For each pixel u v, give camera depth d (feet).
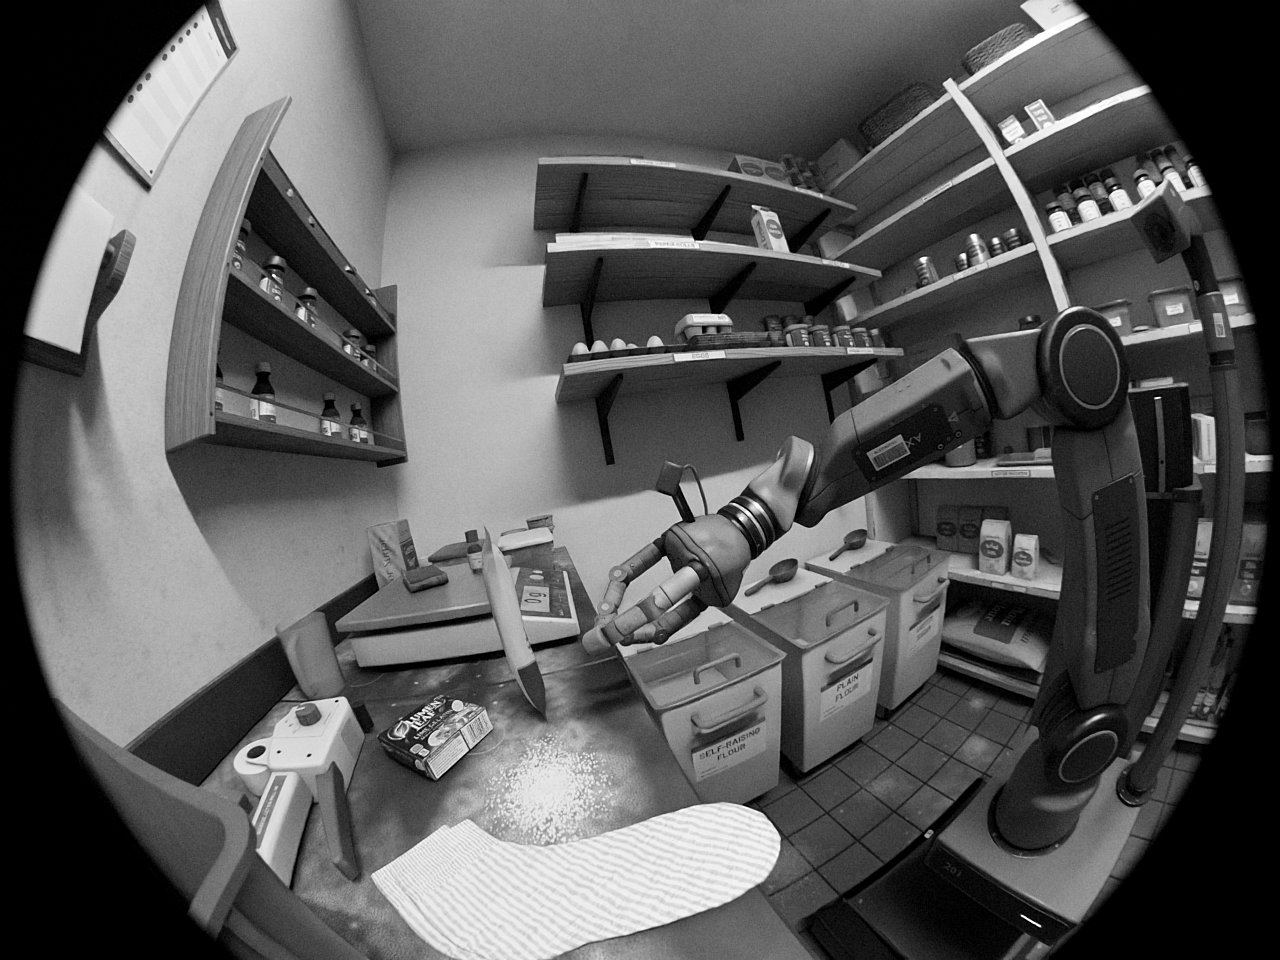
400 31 1.379
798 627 4.347
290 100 0.646
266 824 0.256
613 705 1.028
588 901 0.348
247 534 1.068
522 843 0.504
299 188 1.326
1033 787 0.502
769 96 3.247
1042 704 0.676
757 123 3.816
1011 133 1.420
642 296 3.852
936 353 3.895
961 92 1.573
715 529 1.043
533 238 3.659
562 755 0.809
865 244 3.932
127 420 0.382
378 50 1.479
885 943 0.556
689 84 3.081
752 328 4.413
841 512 4.772
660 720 2.316
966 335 3.759
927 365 0.900
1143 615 0.320
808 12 1.725
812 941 1.025
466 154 3.392
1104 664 0.405
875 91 2.772
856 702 2.867
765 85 3.046
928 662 3.322
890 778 2.453
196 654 0.559
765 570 4.383
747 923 0.278
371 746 0.779
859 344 3.768
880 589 3.313
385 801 0.563
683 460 4.097
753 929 0.263
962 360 0.764
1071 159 1.050
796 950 0.198
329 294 1.914
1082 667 0.473
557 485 3.708
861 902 0.945
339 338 2.250
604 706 1.028
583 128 3.699
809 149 4.329
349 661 1.373
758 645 2.923
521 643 0.952
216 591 0.779
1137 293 1.110
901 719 3.223
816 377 4.693
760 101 3.359
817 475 1.124
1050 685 0.684
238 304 0.885
